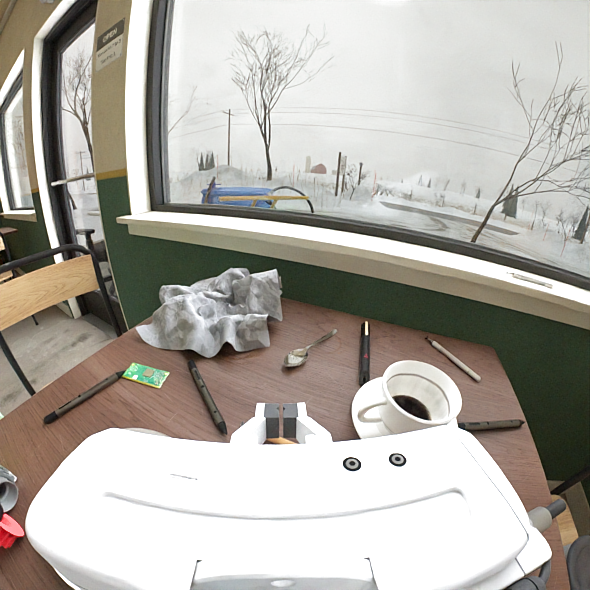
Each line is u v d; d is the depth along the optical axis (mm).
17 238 1773
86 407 237
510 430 221
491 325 453
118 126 641
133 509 60
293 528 60
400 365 264
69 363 1142
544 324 391
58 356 1172
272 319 417
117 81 567
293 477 81
